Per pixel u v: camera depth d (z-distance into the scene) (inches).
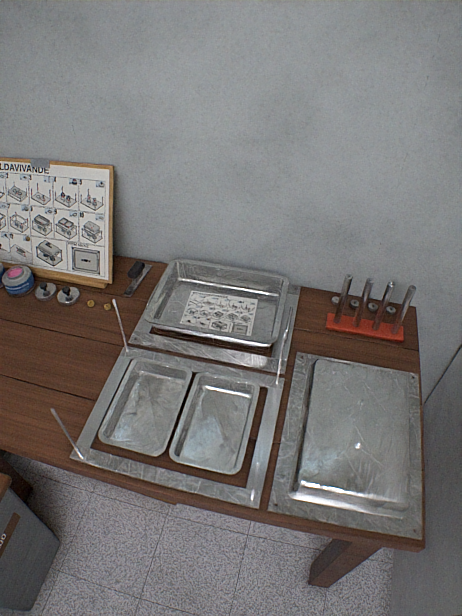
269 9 28.46
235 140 37.02
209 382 37.30
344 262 43.92
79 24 32.02
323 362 37.01
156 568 53.42
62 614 48.89
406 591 46.13
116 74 34.73
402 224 38.93
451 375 48.68
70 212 43.64
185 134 37.68
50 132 40.50
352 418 33.24
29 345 40.63
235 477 32.09
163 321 39.71
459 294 42.95
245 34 30.17
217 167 39.45
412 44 27.77
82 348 40.50
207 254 47.68
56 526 56.72
